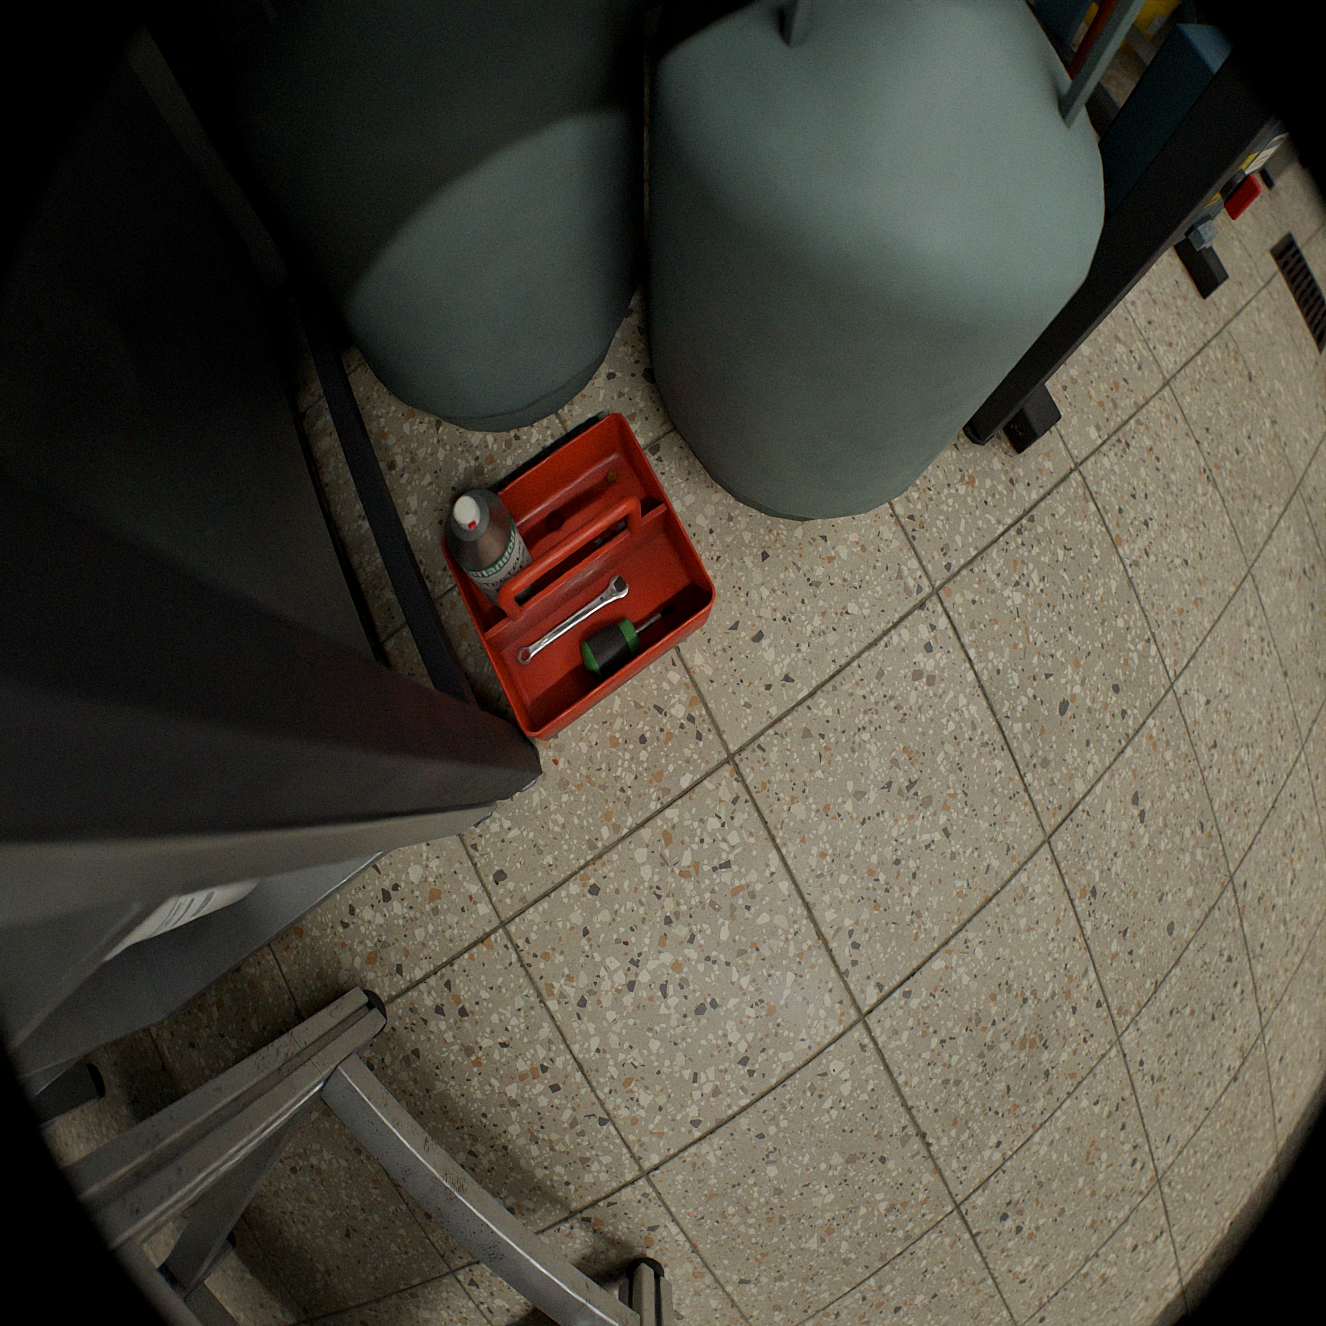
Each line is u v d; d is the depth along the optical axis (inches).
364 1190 21.76
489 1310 21.25
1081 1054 23.59
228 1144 10.98
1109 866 24.71
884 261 11.10
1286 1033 23.71
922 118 9.79
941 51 9.19
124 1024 14.78
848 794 24.73
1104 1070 23.51
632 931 23.81
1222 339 28.95
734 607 25.42
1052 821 24.87
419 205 12.85
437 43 10.38
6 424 5.30
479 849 23.93
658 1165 22.69
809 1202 22.56
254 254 23.11
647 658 23.09
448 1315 21.07
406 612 18.96
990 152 9.95
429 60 10.49
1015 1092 23.35
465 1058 22.87
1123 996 23.96
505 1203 22.10
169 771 4.53
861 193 10.58
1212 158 9.91
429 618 18.97
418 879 23.68
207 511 12.01
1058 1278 21.96
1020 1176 22.80
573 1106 22.83
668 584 25.25
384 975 23.13
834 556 25.82
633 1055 23.21
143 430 9.86
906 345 12.81
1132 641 26.04
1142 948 24.27
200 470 12.24
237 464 14.70
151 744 4.00
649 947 23.76
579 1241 22.01
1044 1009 23.84
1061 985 23.99
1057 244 10.90
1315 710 26.25
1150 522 26.86
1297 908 24.71
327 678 7.93
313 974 22.94
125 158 10.85
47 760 2.97
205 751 4.79
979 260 10.82
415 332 17.45
